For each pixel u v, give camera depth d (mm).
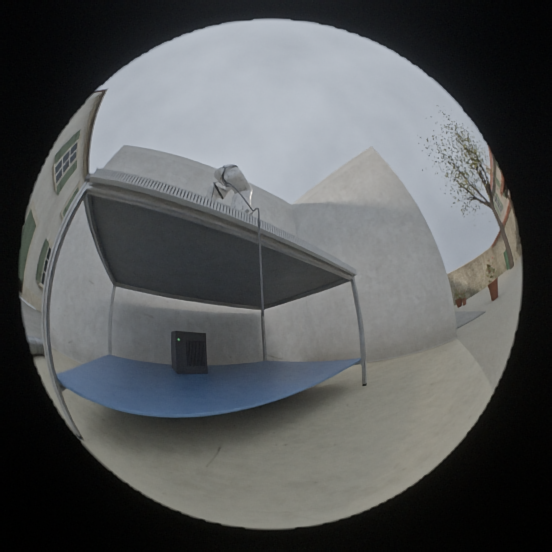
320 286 1456
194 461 232
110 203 374
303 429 528
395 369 1038
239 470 232
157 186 404
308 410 749
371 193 2066
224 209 559
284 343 2224
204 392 553
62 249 644
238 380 829
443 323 1044
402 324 1500
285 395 545
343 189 2508
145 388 421
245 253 850
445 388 293
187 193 474
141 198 391
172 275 1026
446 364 520
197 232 651
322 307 2522
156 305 1403
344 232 2417
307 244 840
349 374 1396
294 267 1048
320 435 444
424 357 949
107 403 162
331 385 1174
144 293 1353
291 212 3456
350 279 1243
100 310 962
